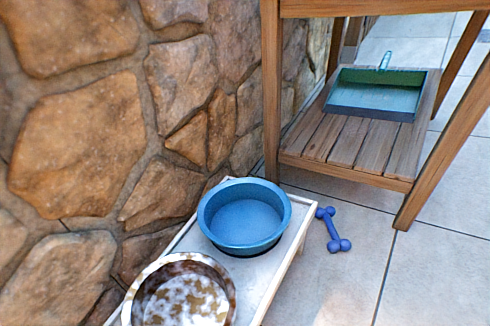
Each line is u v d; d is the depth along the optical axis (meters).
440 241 0.670
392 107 0.783
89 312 0.507
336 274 0.654
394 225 0.703
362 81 0.905
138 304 0.467
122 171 0.463
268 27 0.530
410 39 1.479
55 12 0.304
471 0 0.383
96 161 0.410
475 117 0.461
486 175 0.785
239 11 0.595
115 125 0.420
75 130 0.364
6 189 0.327
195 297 0.489
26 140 0.321
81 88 0.364
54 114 0.336
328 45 1.239
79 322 0.476
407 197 0.639
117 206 0.484
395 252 0.668
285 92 0.966
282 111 0.994
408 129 0.713
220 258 0.542
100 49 0.359
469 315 0.554
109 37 0.364
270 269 0.509
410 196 0.622
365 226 0.732
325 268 0.669
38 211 0.366
